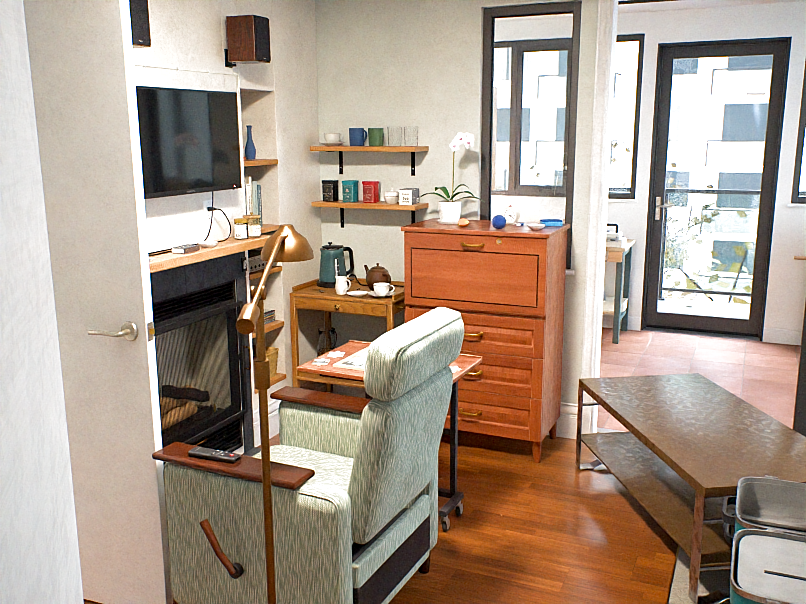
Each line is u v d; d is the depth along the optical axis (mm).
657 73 6096
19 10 591
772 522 2368
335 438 2990
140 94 3075
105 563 2750
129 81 2334
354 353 3339
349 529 2322
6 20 537
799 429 3951
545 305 3759
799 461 2876
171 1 3346
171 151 3259
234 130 3632
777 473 2777
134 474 2620
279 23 4082
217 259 3749
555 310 3953
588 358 4145
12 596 441
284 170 4233
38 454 543
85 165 2442
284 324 4357
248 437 4106
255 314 1786
